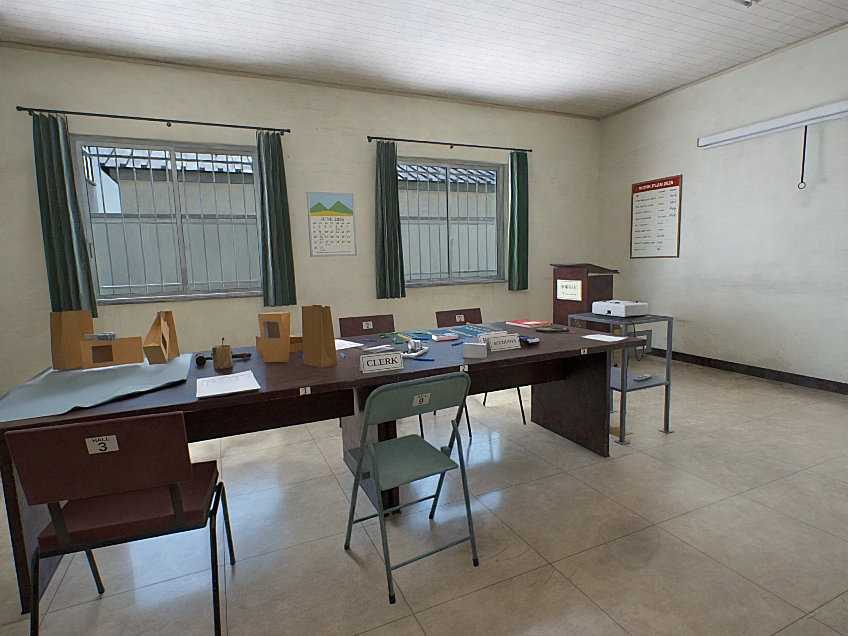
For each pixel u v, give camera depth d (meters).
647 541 1.991
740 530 2.048
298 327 4.703
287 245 4.485
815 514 2.153
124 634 1.573
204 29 3.468
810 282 4.039
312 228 4.650
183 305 4.252
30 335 3.811
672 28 3.679
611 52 4.083
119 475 1.306
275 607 1.675
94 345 2.211
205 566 1.916
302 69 4.238
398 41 3.754
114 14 3.226
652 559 1.873
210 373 2.106
